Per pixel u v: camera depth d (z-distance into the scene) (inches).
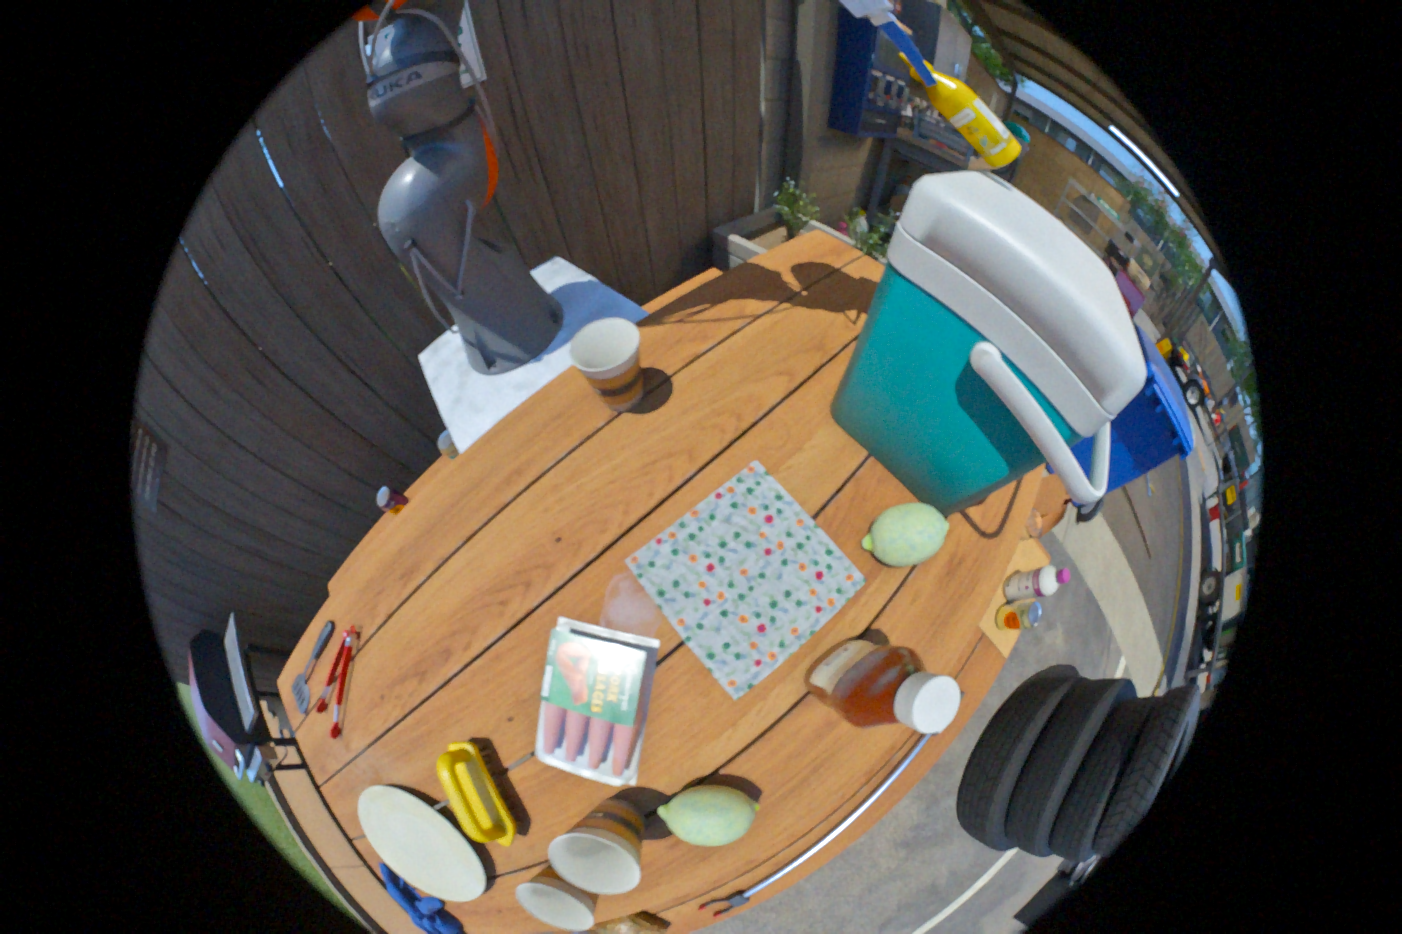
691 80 23.85
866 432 16.31
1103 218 58.62
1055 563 38.34
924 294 8.88
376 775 9.11
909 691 6.25
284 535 23.01
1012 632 21.96
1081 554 37.81
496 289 18.79
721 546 15.64
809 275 23.82
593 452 18.03
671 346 20.91
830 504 16.27
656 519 16.37
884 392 13.53
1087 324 4.47
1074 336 5.05
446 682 13.13
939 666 12.35
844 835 16.10
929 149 41.02
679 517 16.36
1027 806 12.19
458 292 16.81
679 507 16.56
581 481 17.37
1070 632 32.28
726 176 40.37
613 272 42.46
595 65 17.14
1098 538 38.19
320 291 15.67
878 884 19.10
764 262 24.64
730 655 13.58
